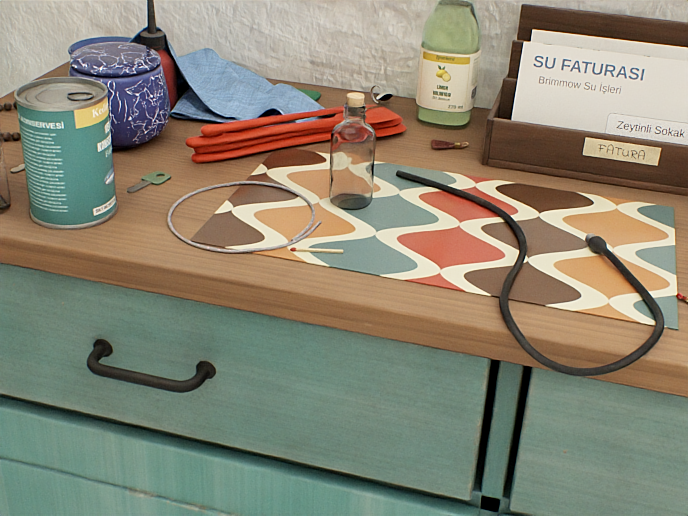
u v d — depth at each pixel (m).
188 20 1.147
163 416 0.833
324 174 0.901
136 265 0.747
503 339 0.686
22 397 0.871
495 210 0.841
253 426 0.809
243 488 0.846
